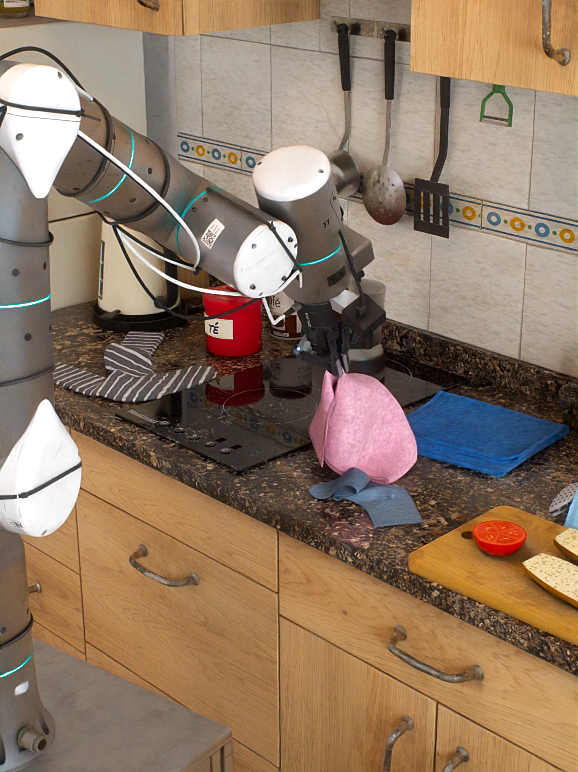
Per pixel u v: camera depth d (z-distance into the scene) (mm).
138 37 2693
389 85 2313
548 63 1709
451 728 1781
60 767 1632
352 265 1738
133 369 2375
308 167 1685
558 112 2109
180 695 2242
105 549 2295
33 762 1641
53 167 1402
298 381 2329
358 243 1795
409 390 2289
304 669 1979
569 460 2045
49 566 2451
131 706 1746
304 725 2014
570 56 1683
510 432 2107
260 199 1698
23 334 1434
